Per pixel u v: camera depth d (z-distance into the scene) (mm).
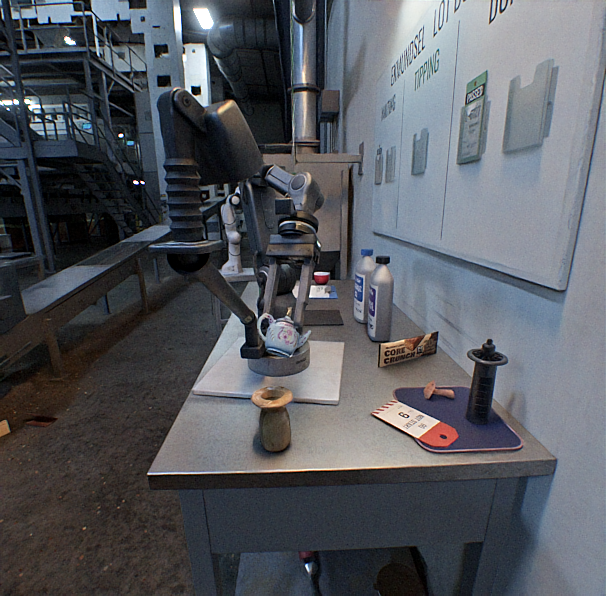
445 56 830
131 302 4866
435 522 584
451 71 803
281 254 564
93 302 3245
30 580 1191
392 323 1134
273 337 528
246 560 1080
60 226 13225
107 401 2366
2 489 1599
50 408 2279
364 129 1834
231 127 331
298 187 584
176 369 2835
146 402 2354
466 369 806
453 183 815
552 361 532
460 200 783
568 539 496
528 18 533
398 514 576
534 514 572
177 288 5671
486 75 654
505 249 621
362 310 1121
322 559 1081
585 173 453
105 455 1841
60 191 9551
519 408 614
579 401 480
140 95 10771
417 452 540
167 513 1486
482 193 691
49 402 2351
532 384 579
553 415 530
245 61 15920
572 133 460
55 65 8772
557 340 521
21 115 6405
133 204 9236
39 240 7194
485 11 651
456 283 848
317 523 576
